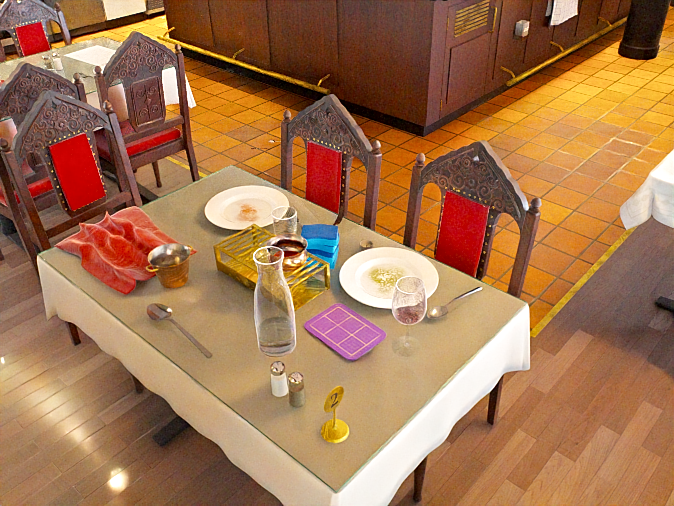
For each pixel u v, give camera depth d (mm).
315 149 2199
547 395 2357
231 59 4914
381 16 3933
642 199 2197
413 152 4019
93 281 1752
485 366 1550
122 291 1703
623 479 2061
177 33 5467
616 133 4199
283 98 4788
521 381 2416
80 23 6081
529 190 3601
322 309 1640
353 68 4285
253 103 4717
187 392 1481
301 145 4124
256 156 4003
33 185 2769
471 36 4081
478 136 4193
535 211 1739
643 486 2039
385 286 1696
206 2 5012
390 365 1473
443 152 4008
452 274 1754
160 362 1521
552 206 3455
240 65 4858
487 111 4528
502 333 1565
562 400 2337
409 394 1400
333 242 1715
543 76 5087
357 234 1924
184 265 1682
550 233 3242
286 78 4570
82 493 2049
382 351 1511
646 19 5197
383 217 3389
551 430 2226
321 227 1751
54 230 2317
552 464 2112
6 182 2562
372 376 1446
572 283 2905
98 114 2327
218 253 1738
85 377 2467
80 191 2338
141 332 1579
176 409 1574
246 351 1518
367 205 2149
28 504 2020
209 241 1905
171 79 3195
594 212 3399
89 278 1764
